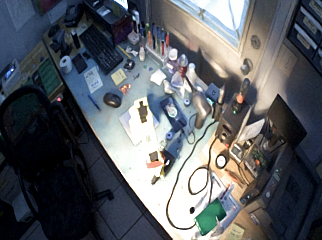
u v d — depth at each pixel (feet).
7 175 4.117
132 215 4.995
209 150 2.958
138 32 3.815
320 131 2.246
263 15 2.464
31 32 4.275
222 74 3.998
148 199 2.672
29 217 4.526
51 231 3.241
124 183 5.415
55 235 3.222
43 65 4.035
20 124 2.988
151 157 2.321
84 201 3.633
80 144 5.970
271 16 2.345
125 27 3.965
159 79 3.562
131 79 3.637
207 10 3.362
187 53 4.629
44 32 4.672
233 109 2.689
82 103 3.433
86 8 4.249
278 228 1.871
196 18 3.678
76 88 3.597
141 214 5.008
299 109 2.540
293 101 2.600
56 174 3.853
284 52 2.348
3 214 4.553
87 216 3.511
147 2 4.544
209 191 2.695
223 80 4.065
